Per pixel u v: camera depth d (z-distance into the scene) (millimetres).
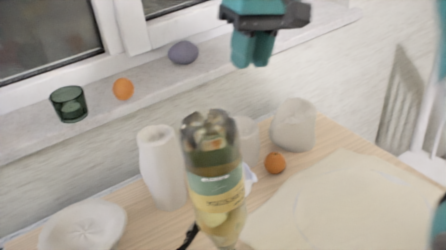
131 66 1158
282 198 956
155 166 887
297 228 873
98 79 1125
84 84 1111
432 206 889
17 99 1040
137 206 995
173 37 1160
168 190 930
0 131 985
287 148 1073
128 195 1026
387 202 908
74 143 1033
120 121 1073
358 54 1443
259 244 865
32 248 930
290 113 1072
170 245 898
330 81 1429
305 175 990
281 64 1277
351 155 1050
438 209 282
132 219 965
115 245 849
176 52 1112
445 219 269
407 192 921
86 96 1070
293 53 1283
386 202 909
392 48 1526
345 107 1536
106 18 1065
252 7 567
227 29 1268
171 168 901
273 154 1011
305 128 1044
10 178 989
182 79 1090
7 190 998
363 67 1488
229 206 714
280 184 1005
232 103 1243
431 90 1347
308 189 951
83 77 1101
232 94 1228
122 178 1155
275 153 1010
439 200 291
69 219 896
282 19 602
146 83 1092
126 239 922
